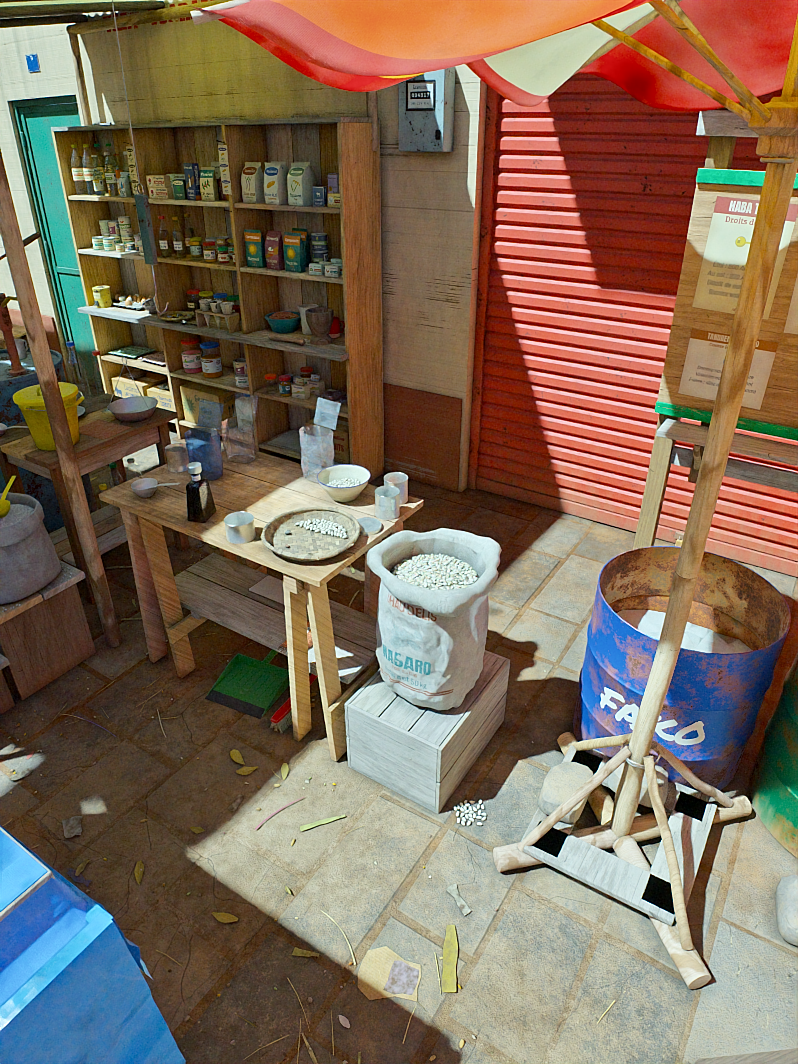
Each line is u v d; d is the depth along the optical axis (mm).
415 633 1909
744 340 1229
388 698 2118
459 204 3202
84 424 2954
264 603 2507
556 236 3111
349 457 3900
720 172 1792
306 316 3591
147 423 2958
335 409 3773
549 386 3462
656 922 1734
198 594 2555
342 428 3879
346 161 3092
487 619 2021
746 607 2197
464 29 824
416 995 1629
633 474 3406
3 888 887
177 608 2482
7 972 854
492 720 2291
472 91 2946
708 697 1881
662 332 3042
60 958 886
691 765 2020
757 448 1966
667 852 1698
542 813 1975
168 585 2421
